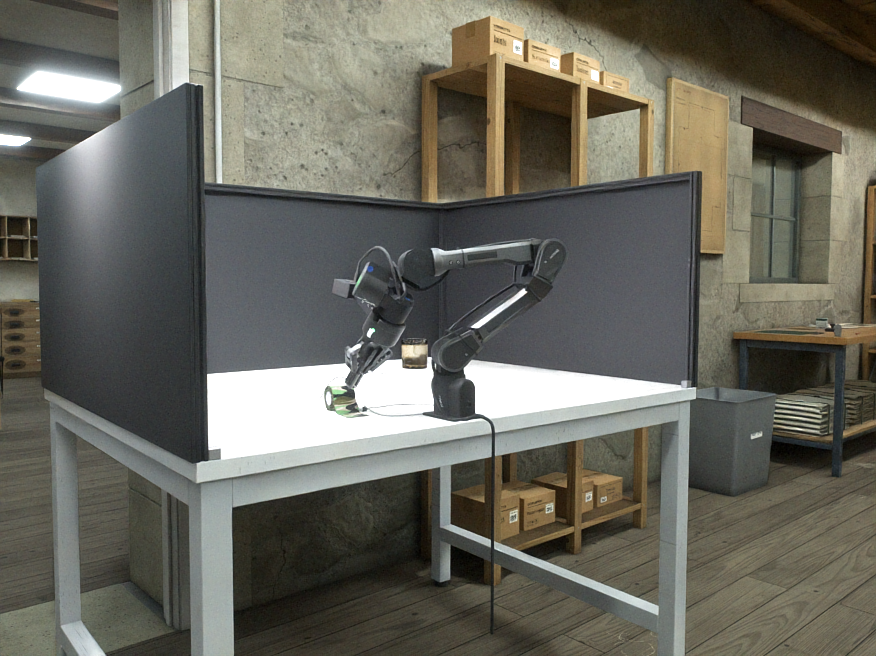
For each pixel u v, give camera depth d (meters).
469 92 3.036
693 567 2.884
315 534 2.680
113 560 2.940
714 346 4.549
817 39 5.350
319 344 2.391
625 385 1.945
